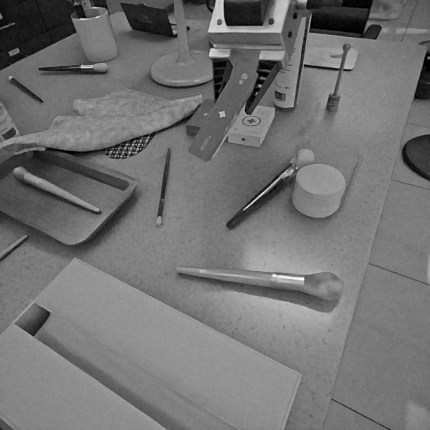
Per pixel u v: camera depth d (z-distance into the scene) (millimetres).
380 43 726
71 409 211
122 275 364
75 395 216
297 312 320
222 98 282
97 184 469
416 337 1167
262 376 216
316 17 1523
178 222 411
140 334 241
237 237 388
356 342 1170
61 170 497
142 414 206
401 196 1628
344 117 541
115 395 214
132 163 500
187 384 216
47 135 491
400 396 1048
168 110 550
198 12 3804
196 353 229
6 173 498
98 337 242
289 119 549
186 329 241
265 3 320
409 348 1143
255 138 493
